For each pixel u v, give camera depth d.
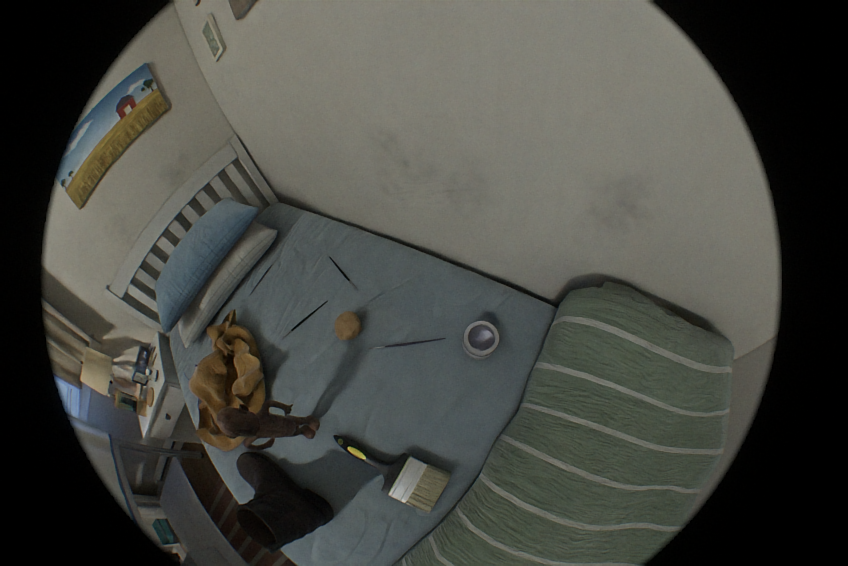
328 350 0.499
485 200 0.405
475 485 0.247
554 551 0.097
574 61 0.124
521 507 0.171
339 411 0.414
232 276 0.632
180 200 0.587
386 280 0.581
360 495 0.302
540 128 0.231
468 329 0.426
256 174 0.876
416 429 0.374
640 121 0.123
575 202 0.286
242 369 0.461
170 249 0.620
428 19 0.158
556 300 0.503
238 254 0.637
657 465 0.105
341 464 0.346
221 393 0.398
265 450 0.366
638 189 0.190
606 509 0.112
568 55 0.122
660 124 0.103
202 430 0.351
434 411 0.389
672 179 0.136
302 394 0.445
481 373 0.414
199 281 0.523
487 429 0.350
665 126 0.099
